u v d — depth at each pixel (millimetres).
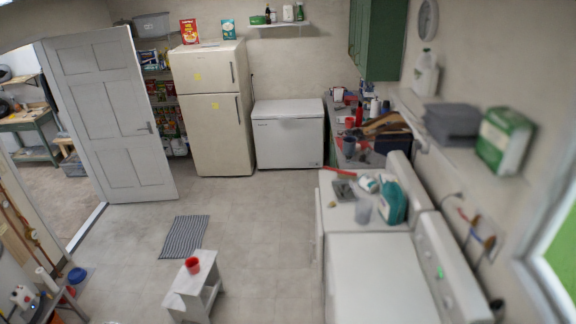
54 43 2544
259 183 3846
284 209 3401
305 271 2681
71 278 2626
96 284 2596
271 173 4027
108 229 3220
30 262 2350
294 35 3697
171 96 3810
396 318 1327
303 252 2866
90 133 3085
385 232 1870
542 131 1035
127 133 3125
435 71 1811
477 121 1299
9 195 2171
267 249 2917
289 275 2652
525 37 1090
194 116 3495
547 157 1012
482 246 1451
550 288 1026
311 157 3939
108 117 2994
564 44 887
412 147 2483
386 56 2629
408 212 1881
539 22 999
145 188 3510
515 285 1178
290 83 4033
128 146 3194
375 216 1961
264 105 3884
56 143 4656
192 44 3418
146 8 3541
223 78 3238
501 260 1275
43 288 2028
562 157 928
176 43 3778
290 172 4028
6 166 2165
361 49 2888
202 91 3324
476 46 1463
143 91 2884
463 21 1569
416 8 2246
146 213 3437
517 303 1154
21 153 4418
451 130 1287
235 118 3494
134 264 2800
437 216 1687
